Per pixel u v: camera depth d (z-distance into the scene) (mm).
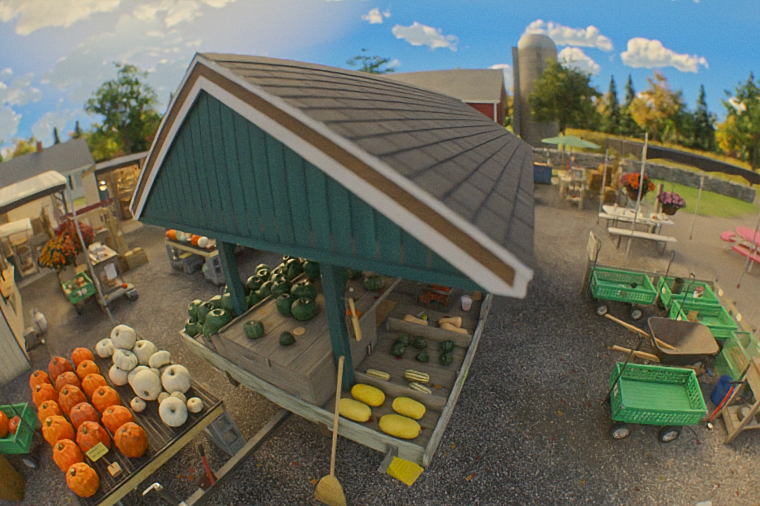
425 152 1366
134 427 1467
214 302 2585
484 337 3695
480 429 2435
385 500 1859
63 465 984
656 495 1226
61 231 3190
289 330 2230
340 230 1280
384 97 2058
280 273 3095
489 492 1816
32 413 1568
